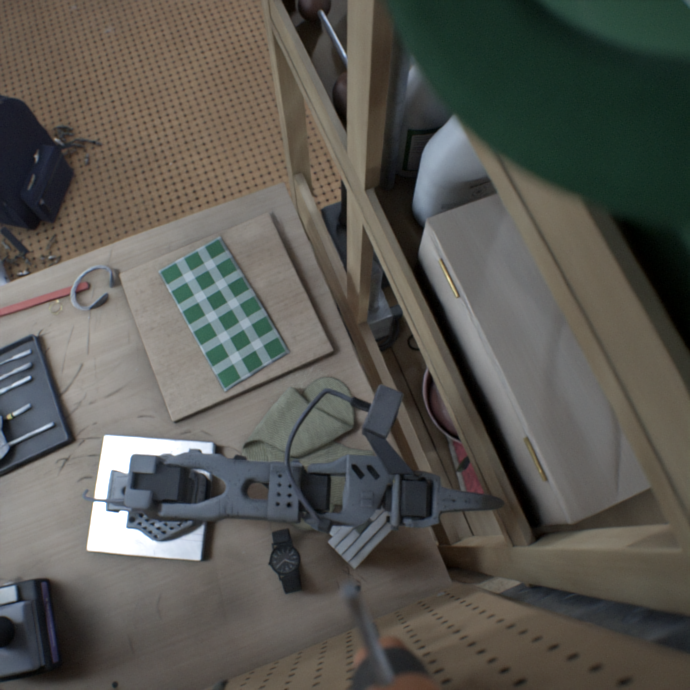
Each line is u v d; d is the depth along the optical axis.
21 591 0.707
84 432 0.811
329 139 0.711
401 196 0.691
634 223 0.296
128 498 0.528
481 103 0.128
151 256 0.889
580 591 0.435
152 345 0.835
